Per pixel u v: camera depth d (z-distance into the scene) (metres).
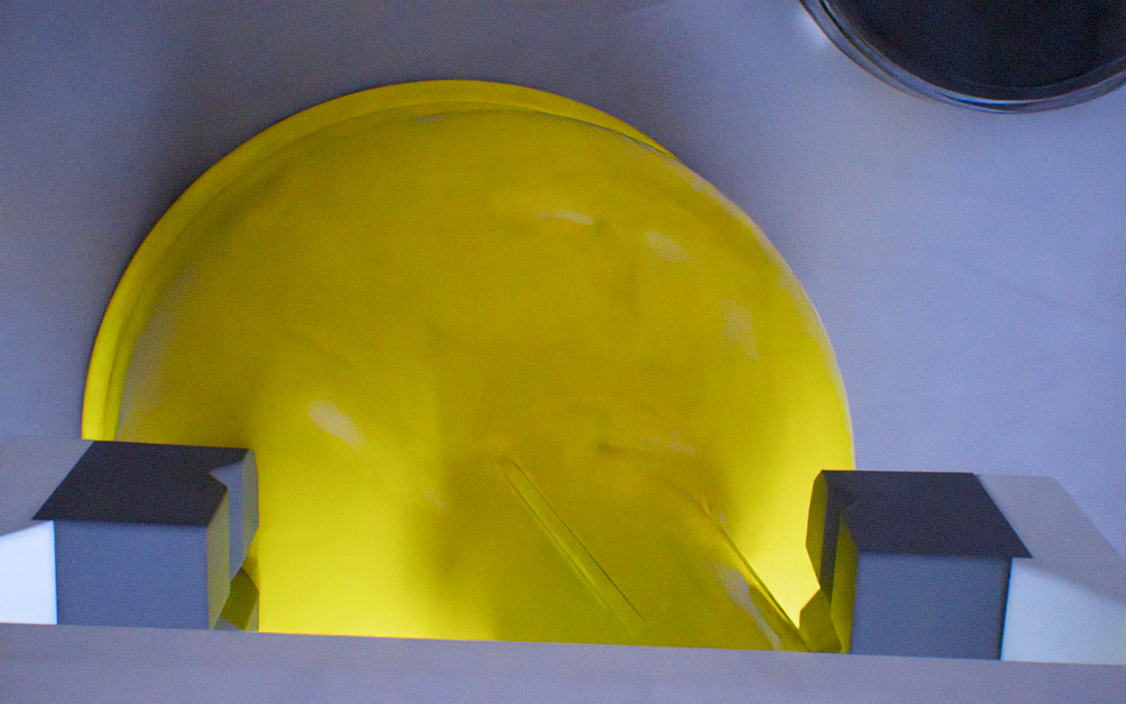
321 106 0.139
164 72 0.137
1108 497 0.166
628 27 0.145
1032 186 0.157
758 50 0.148
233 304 0.119
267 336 0.116
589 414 0.112
